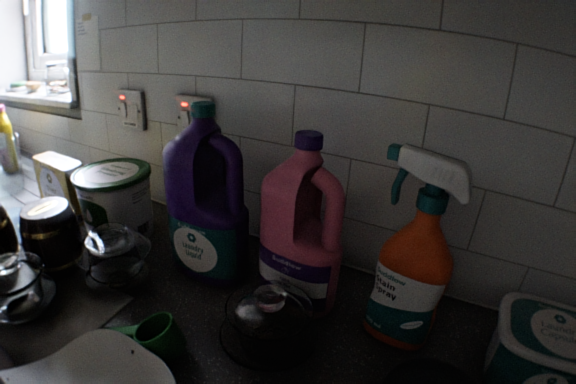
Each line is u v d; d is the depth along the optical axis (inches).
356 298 20.05
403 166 13.91
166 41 23.61
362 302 19.73
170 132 26.58
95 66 28.44
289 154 22.21
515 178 16.13
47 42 47.84
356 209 21.34
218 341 16.49
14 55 47.43
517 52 13.99
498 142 15.99
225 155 17.55
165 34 23.43
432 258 14.05
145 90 26.34
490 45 14.52
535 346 11.85
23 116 39.67
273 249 17.53
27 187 31.68
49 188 25.04
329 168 21.23
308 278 17.00
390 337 16.31
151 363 13.46
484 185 17.09
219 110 23.57
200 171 18.10
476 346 16.30
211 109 17.23
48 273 18.43
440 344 16.60
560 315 13.42
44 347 14.34
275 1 18.84
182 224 19.13
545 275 16.81
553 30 12.70
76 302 17.70
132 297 18.72
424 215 13.93
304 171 15.52
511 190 16.44
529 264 17.12
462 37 15.03
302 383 14.46
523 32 13.49
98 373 13.02
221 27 21.12
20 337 14.54
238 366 15.15
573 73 12.92
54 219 17.84
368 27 17.06
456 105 16.42
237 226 18.76
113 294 18.74
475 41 14.80
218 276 19.78
